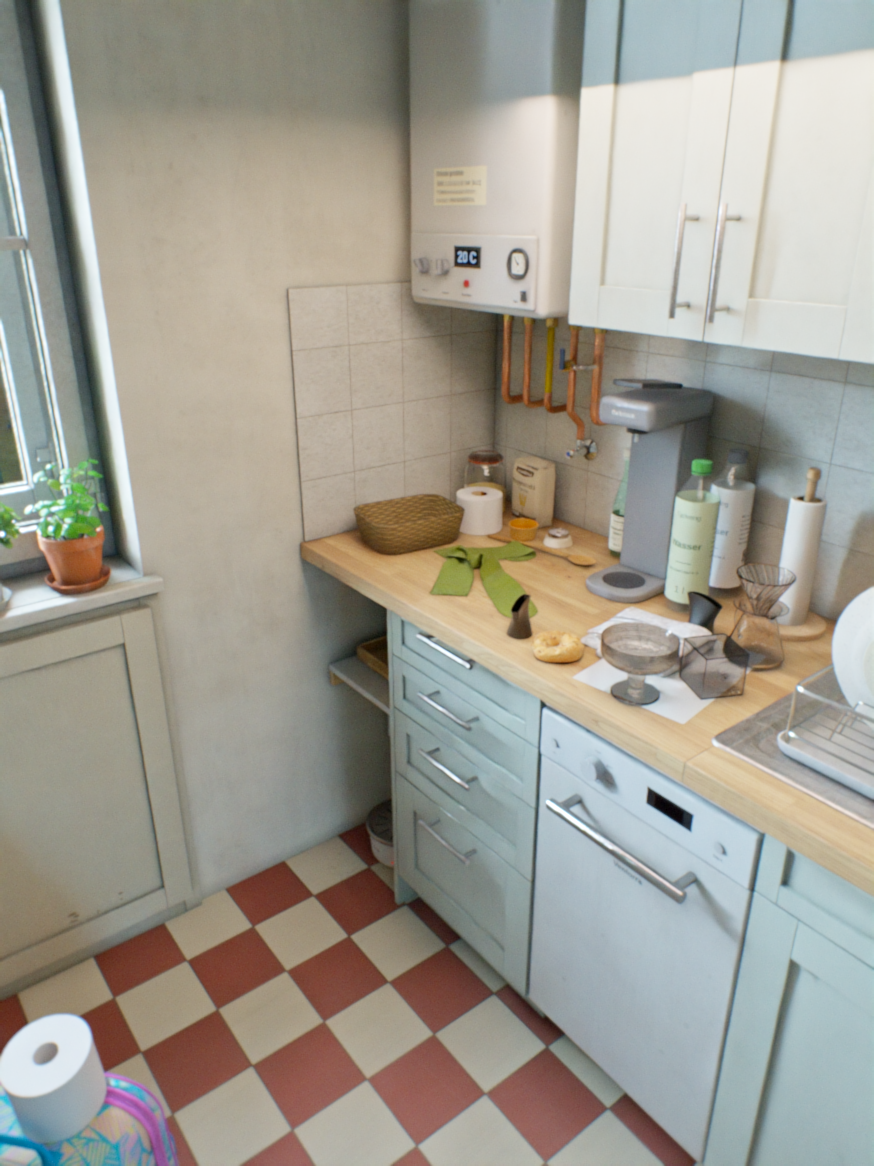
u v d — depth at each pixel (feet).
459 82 5.501
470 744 5.791
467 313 7.050
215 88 5.344
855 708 4.007
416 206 6.138
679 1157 5.306
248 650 6.797
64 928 6.441
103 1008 6.300
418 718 6.216
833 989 3.889
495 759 5.602
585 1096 5.672
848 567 5.305
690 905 4.466
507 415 7.463
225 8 5.236
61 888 6.320
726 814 4.142
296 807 7.628
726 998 4.422
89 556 5.737
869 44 3.550
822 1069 4.052
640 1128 5.474
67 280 5.643
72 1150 4.039
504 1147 5.363
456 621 5.462
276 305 6.037
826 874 3.768
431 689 5.977
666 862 4.530
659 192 4.509
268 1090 5.717
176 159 5.334
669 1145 5.375
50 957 6.416
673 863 4.490
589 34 4.585
